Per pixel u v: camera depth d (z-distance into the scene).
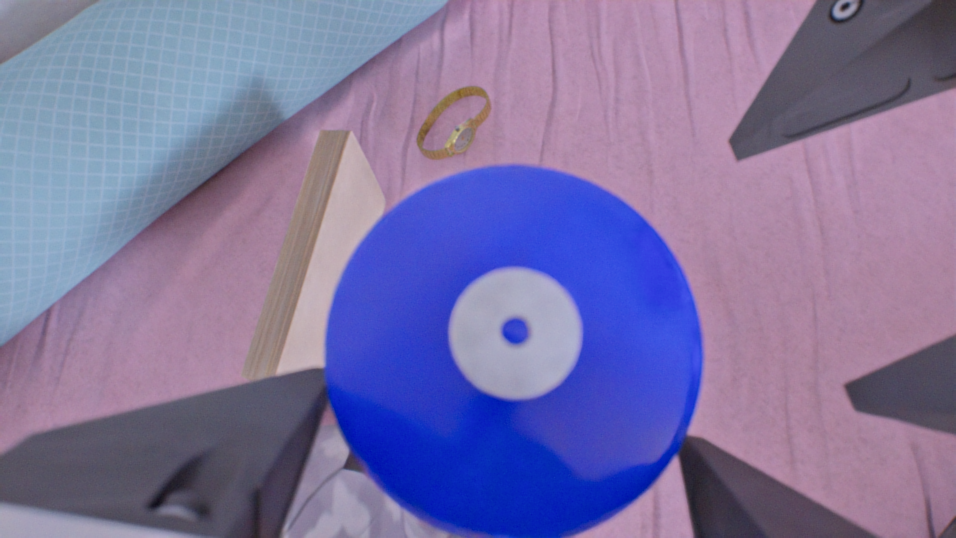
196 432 0.097
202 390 0.513
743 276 0.493
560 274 0.117
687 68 0.566
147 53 0.474
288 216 0.562
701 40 0.576
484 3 0.616
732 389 0.463
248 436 0.099
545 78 0.581
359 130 0.584
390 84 0.600
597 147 0.549
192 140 0.502
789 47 0.166
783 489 0.122
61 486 0.078
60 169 0.463
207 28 0.483
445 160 0.561
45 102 0.460
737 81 0.556
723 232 0.508
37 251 0.475
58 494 0.076
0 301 0.479
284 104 0.537
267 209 0.567
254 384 0.120
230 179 0.583
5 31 0.536
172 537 0.071
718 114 0.547
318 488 0.422
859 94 0.160
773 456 0.444
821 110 0.163
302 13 0.502
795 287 0.486
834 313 0.475
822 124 0.166
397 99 0.592
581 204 0.122
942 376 0.116
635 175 0.535
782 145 0.170
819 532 0.107
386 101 0.593
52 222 0.472
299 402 0.116
